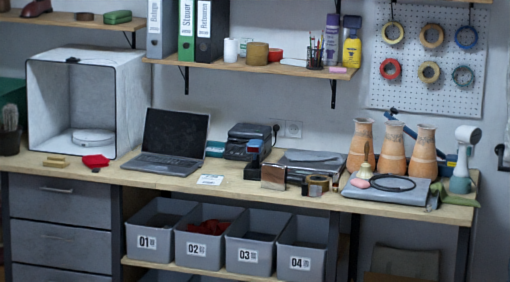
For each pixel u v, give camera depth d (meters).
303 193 3.983
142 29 4.700
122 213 4.243
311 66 4.305
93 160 4.254
